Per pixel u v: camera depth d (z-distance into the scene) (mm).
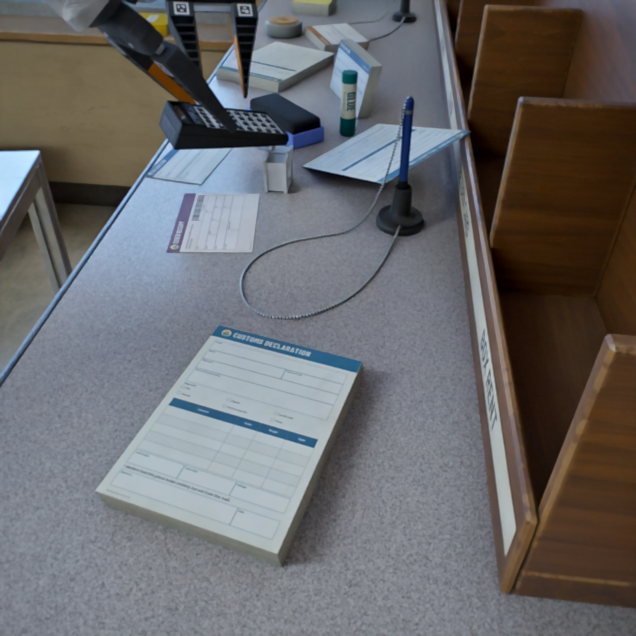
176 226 782
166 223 789
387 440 528
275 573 437
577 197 567
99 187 2683
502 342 495
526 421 506
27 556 444
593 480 345
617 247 586
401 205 766
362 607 419
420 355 609
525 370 551
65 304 662
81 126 2525
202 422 507
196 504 448
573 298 631
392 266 723
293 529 449
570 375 547
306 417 512
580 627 411
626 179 551
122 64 2352
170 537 457
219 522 438
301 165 917
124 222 790
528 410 515
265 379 545
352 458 513
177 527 454
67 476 496
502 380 470
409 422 543
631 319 542
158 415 512
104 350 609
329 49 1314
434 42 1382
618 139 531
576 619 415
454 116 920
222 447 488
